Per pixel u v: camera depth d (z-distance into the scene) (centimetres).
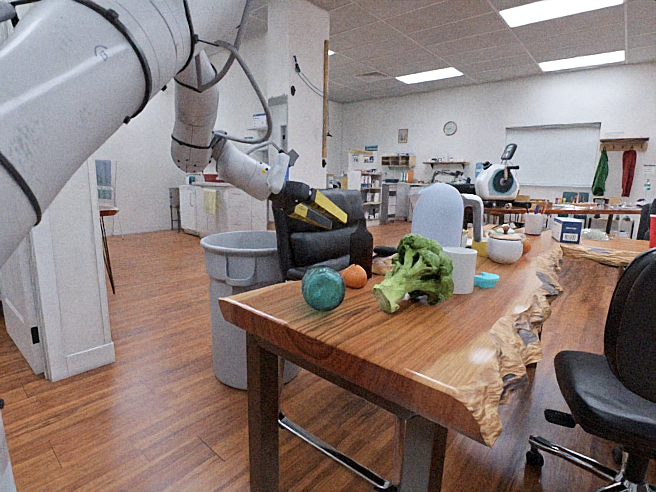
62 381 171.4
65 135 20.1
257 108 525.0
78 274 174.2
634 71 572.9
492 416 42.6
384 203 773.6
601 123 611.3
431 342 55.8
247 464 124.9
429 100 813.0
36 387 165.7
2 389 163.0
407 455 52.7
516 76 675.8
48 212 161.6
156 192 624.0
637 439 82.8
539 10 406.2
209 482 116.9
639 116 576.2
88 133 21.9
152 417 148.0
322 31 426.6
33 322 171.2
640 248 138.4
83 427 140.5
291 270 128.1
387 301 65.8
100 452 128.0
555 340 226.3
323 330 59.6
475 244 121.3
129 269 377.4
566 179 663.3
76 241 171.7
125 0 24.9
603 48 515.3
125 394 163.0
